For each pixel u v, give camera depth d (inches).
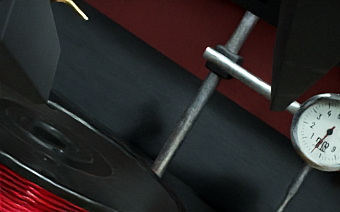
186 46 37.88
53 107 27.95
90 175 23.17
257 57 36.70
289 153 35.85
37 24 4.76
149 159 37.16
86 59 39.55
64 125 26.55
